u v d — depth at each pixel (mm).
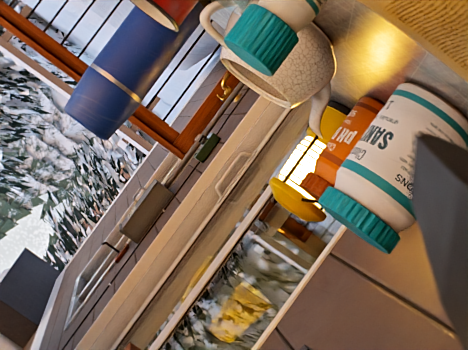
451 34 552
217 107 4089
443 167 78
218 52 7348
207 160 3208
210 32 771
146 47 961
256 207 2168
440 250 83
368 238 729
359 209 708
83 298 4258
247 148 3043
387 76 777
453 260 79
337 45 798
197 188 3052
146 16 963
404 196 708
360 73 837
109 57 963
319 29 776
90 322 3135
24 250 6939
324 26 767
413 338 842
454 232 77
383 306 958
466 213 73
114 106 964
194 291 2162
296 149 1064
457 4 499
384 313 943
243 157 3043
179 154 4050
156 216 3434
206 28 769
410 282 936
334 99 1048
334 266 1194
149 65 969
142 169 6187
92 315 3218
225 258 2126
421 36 595
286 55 555
